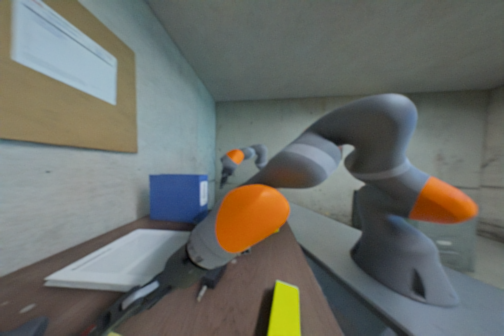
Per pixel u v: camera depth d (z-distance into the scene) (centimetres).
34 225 36.1
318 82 131.7
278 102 164.2
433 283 33.1
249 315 22.1
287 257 36.4
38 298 24.5
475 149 144.0
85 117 43.9
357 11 71.6
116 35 52.6
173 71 90.6
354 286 36.9
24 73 32.5
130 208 62.7
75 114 41.6
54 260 34.3
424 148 149.2
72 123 41.0
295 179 23.4
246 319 21.5
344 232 67.6
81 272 28.6
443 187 30.6
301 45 91.9
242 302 24.2
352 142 29.0
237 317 21.8
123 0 57.4
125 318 15.9
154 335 19.4
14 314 21.9
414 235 37.5
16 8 31.2
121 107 55.1
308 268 32.5
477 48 92.7
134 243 39.4
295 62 106.9
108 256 33.7
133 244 38.9
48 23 35.9
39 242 36.9
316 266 69.1
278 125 165.5
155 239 41.7
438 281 33.3
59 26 37.9
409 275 35.3
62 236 41.2
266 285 27.7
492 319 29.2
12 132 31.1
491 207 137.4
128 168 61.3
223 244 18.0
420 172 32.2
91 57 45.1
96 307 23.1
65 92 39.4
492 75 119.3
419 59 102.6
